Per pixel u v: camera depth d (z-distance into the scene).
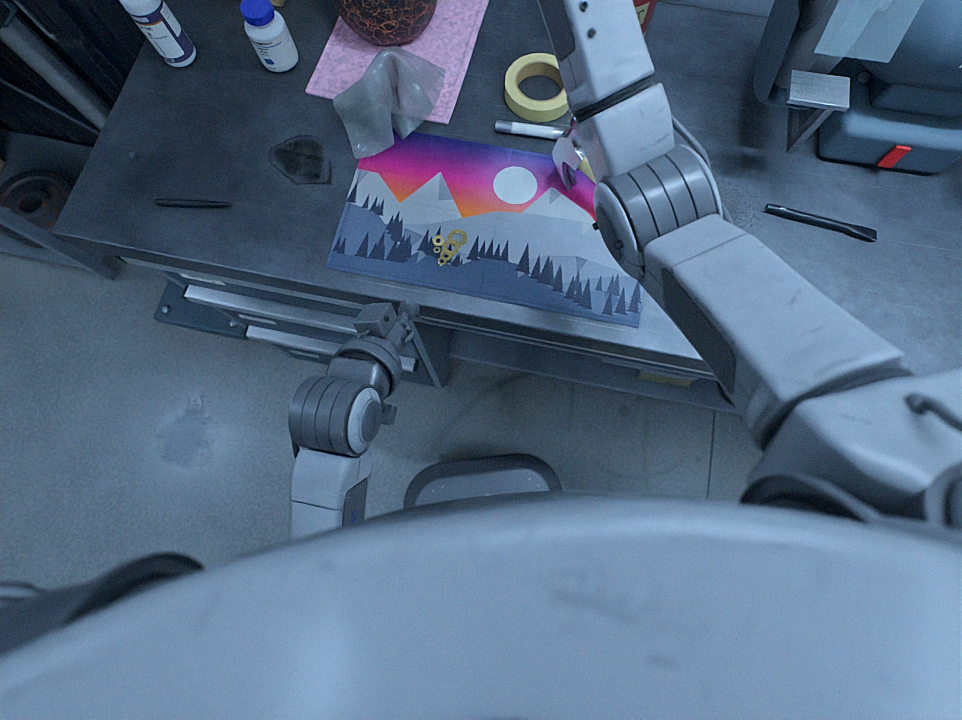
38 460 1.482
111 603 0.183
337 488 0.397
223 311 1.064
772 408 0.258
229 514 1.438
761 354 0.268
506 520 0.125
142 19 0.682
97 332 1.592
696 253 0.335
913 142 0.655
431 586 0.117
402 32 0.724
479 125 0.732
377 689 0.111
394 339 0.489
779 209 0.680
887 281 0.662
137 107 0.740
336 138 0.726
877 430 0.215
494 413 1.519
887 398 0.225
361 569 0.118
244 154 0.719
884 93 0.639
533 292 0.657
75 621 0.169
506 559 0.119
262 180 0.707
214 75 0.757
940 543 0.164
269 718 0.110
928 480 0.198
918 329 0.643
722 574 0.118
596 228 0.443
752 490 0.240
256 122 0.734
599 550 0.119
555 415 1.517
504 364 1.360
